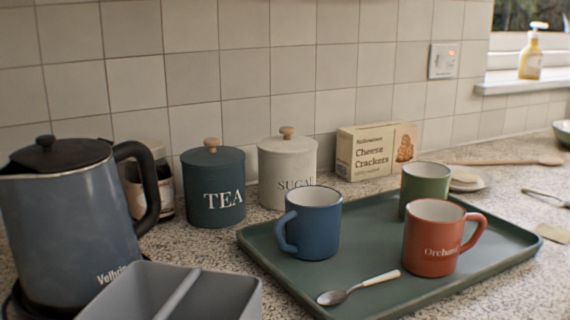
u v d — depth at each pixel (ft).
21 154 1.791
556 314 1.926
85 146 1.857
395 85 3.595
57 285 1.784
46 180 1.672
